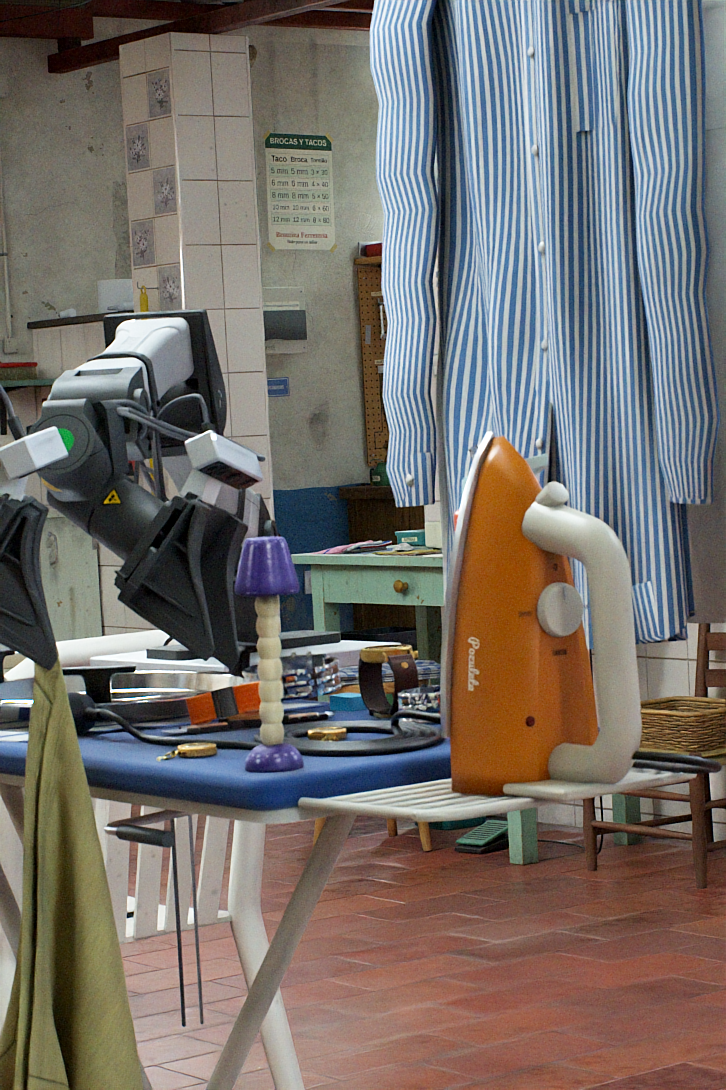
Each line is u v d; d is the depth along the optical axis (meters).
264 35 9.842
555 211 2.521
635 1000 5.100
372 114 10.144
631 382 2.462
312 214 9.975
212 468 2.142
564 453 2.542
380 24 2.706
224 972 5.562
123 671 2.261
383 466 9.909
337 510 10.056
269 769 1.926
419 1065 4.683
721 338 2.562
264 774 1.919
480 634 1.884
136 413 2.191
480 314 2.653
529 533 1.876
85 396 2.222
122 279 9.004
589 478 2.499
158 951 5.822
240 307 8.634
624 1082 4.490
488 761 1.876
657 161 2.395
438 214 2.677
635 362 2.458
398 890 6.407
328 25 9.912
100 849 2.049
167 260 8.567
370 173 10.140
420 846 7.036
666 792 6.293
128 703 2.259
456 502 2.672
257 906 3.910
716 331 2.567
